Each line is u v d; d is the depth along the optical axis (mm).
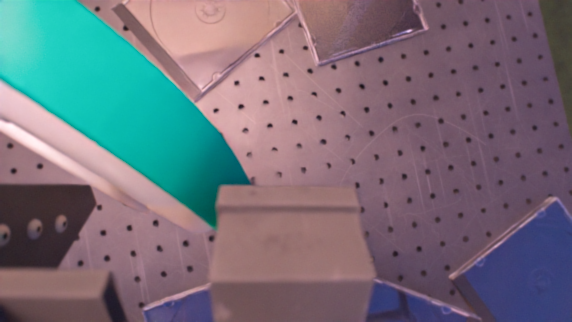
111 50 81
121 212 357
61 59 76
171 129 93
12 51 72
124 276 353
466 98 389
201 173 106
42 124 97
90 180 130
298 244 59
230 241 59
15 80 72
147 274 354
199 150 102
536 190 386
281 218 64
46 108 75
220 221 63
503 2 401
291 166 371
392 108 383
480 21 397
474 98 389
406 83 386
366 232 381
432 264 372
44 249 121
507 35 398
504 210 382
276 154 371
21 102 95
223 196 65
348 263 56
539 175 387
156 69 87
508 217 381
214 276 53
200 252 359
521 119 391
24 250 110
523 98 393
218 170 113
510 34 398
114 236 355
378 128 380
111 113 82
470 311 371
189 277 356
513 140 388
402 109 383
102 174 110
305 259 57
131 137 85
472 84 391
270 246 59
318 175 372
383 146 379
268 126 385
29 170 355
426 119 384
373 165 377
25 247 111
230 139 370
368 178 375
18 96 94
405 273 370
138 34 363
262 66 378
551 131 392
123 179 110
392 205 375
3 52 71
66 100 76
